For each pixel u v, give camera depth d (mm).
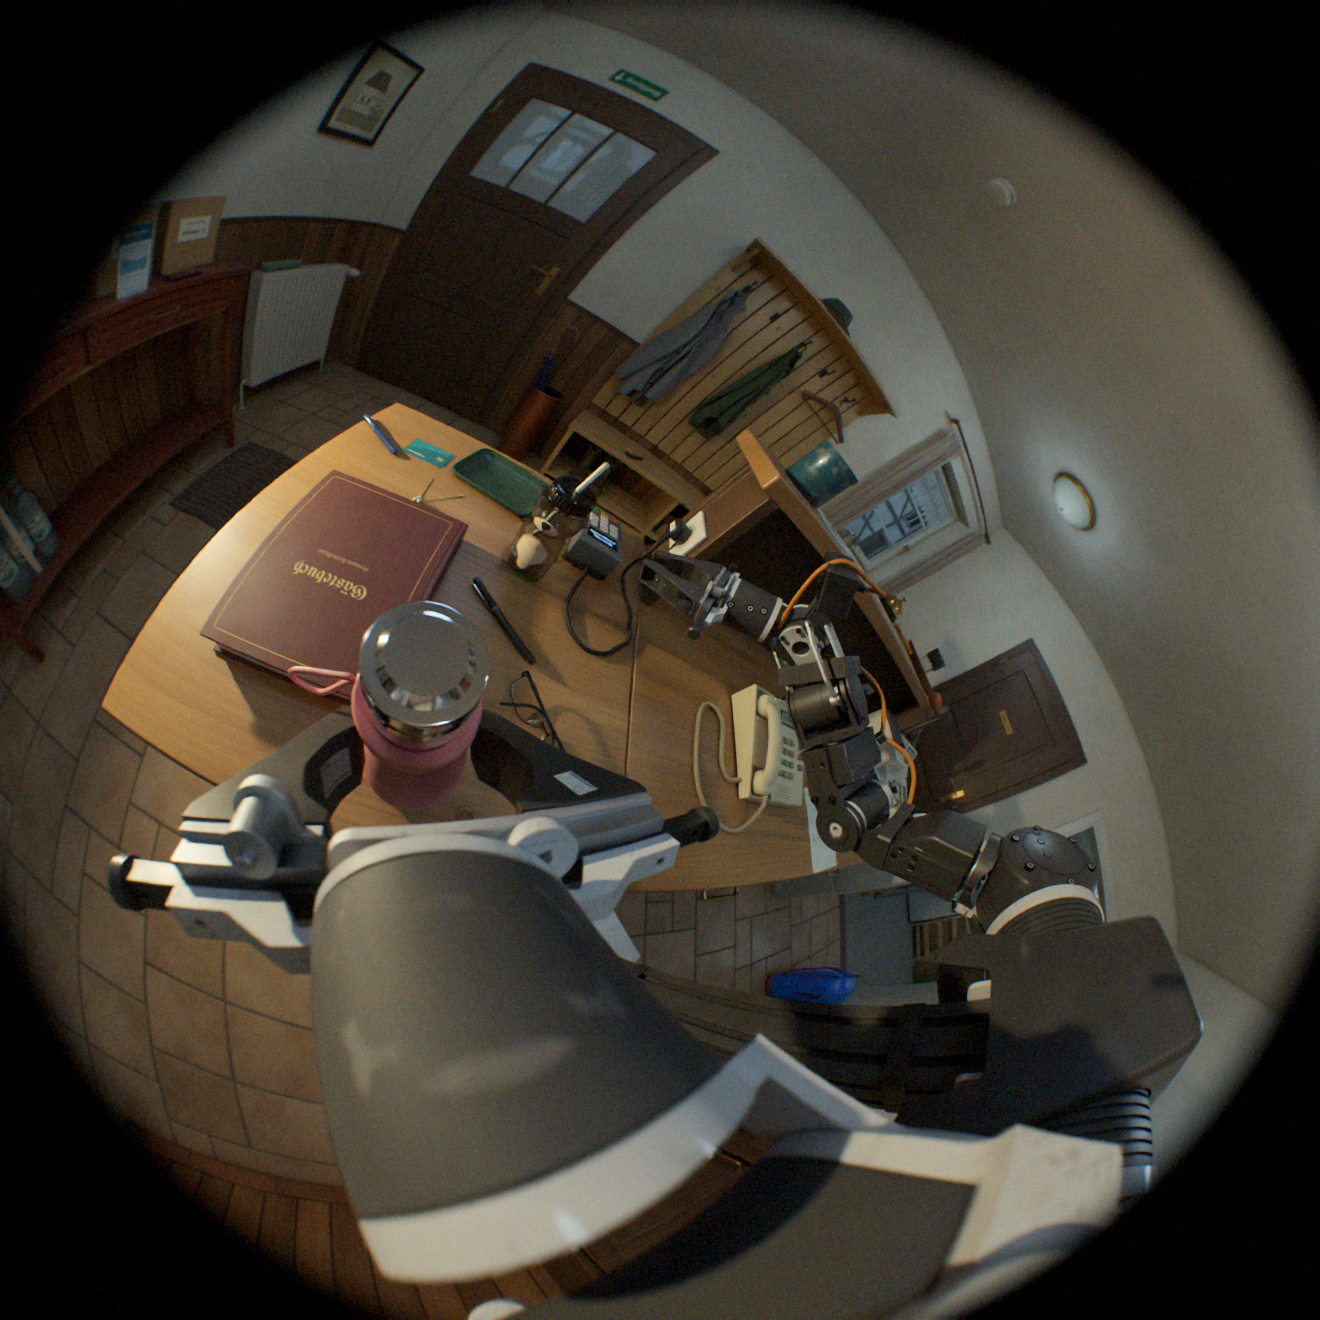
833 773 312
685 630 661
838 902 2058
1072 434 494
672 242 691
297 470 218
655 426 1667
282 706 179
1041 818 1143
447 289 722
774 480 391
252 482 510
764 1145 278
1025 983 59
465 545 394
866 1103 71
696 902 1283
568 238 623
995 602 1834
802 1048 124
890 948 2496
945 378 1045
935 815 249
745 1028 160
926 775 1958
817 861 659
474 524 416
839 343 1030
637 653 543
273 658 166
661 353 1152
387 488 324
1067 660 1248
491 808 300
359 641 237
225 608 130
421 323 852
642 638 566
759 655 843
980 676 1818
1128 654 693
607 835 84
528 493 513
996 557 1864
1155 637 440
